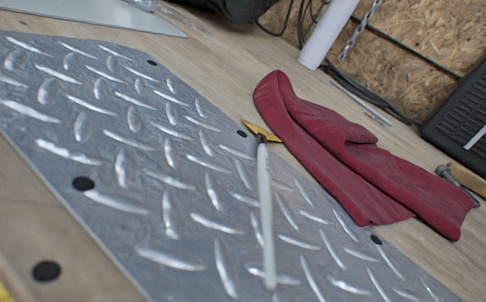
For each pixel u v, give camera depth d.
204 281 0.115
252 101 0.309
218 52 0.403
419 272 0.192
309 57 0.643
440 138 0.591
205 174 0.169
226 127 0.229
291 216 0.174
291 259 0.147
